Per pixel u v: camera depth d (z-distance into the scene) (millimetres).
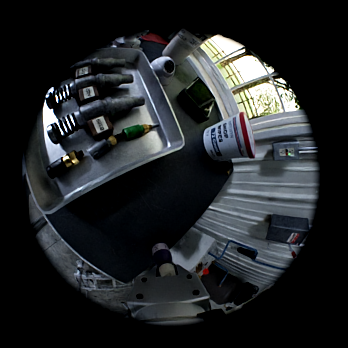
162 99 179
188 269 723
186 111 276
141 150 192
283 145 220
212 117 376
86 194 134
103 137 142
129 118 173
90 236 130
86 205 132
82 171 127
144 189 201
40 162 71
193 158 291
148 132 200
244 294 464
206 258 863
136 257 182
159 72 174
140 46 151
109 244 151
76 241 110
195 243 1002
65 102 86
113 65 110
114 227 161
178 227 259
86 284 454
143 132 180
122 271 157
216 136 272
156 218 218
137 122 184
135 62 152
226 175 442
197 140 304
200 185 312
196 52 296
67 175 110
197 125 307
